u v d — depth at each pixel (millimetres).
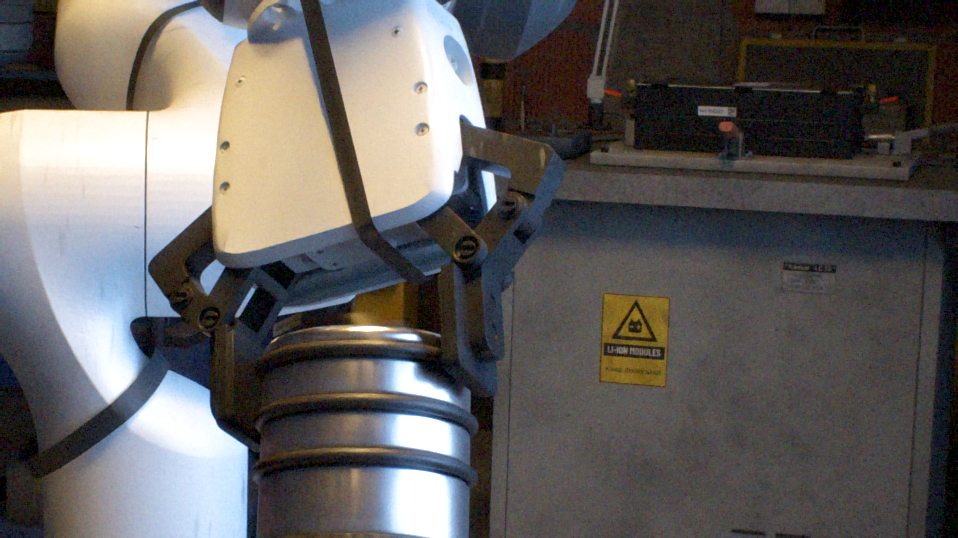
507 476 3688
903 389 3465
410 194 795
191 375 3774
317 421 769
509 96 5841
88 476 1164
